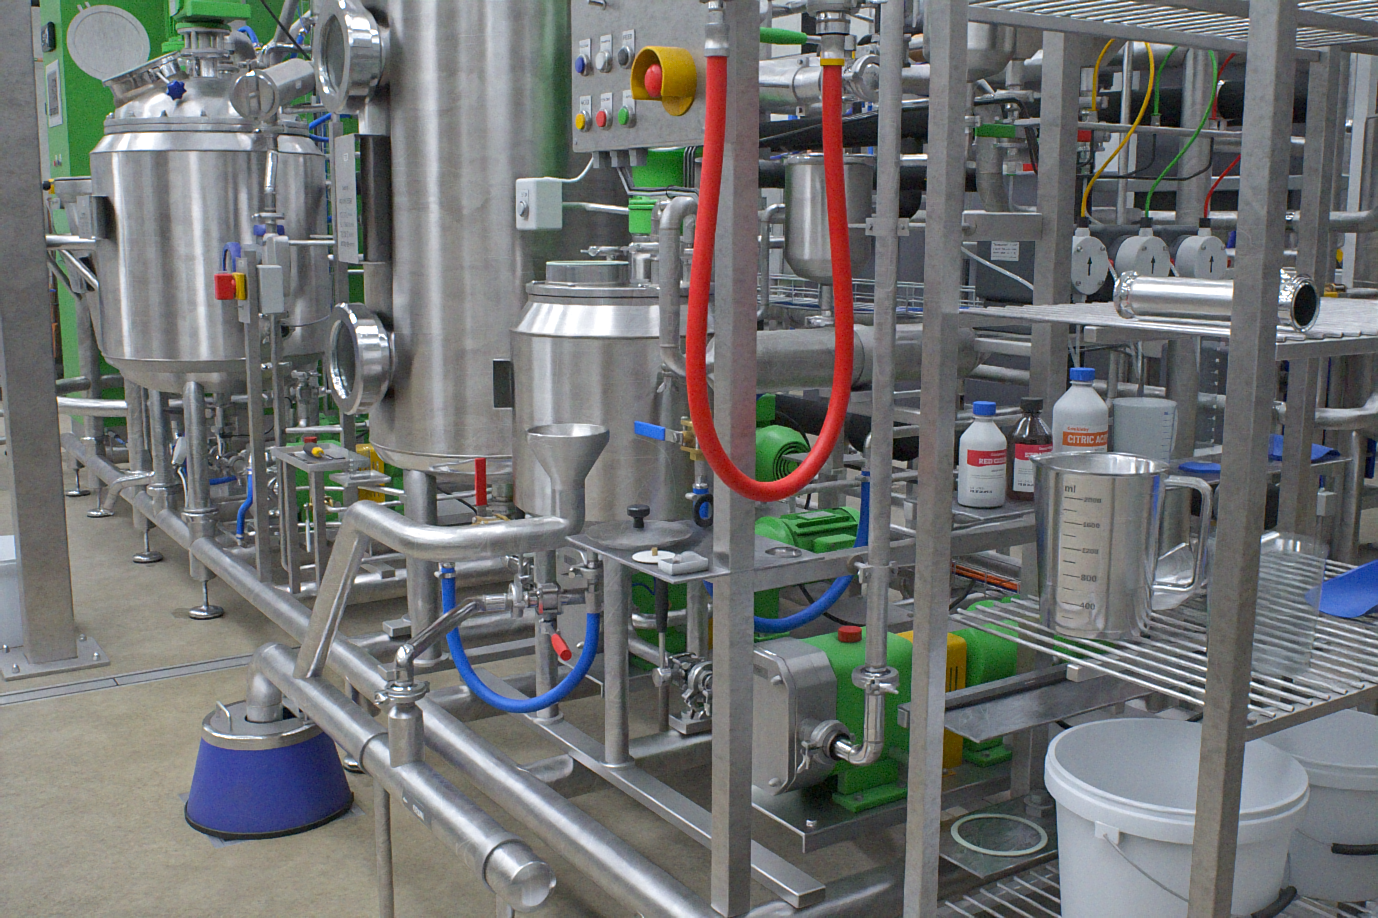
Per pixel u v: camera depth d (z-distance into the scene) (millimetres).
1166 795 1734
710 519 2036
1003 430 3667
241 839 2662
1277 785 1623
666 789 2237
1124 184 2596
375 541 3954
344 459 3354
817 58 2474
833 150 1650
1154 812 1475
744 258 1723
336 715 2320
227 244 3782
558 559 2745
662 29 1723
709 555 1866
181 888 2465
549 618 2410
